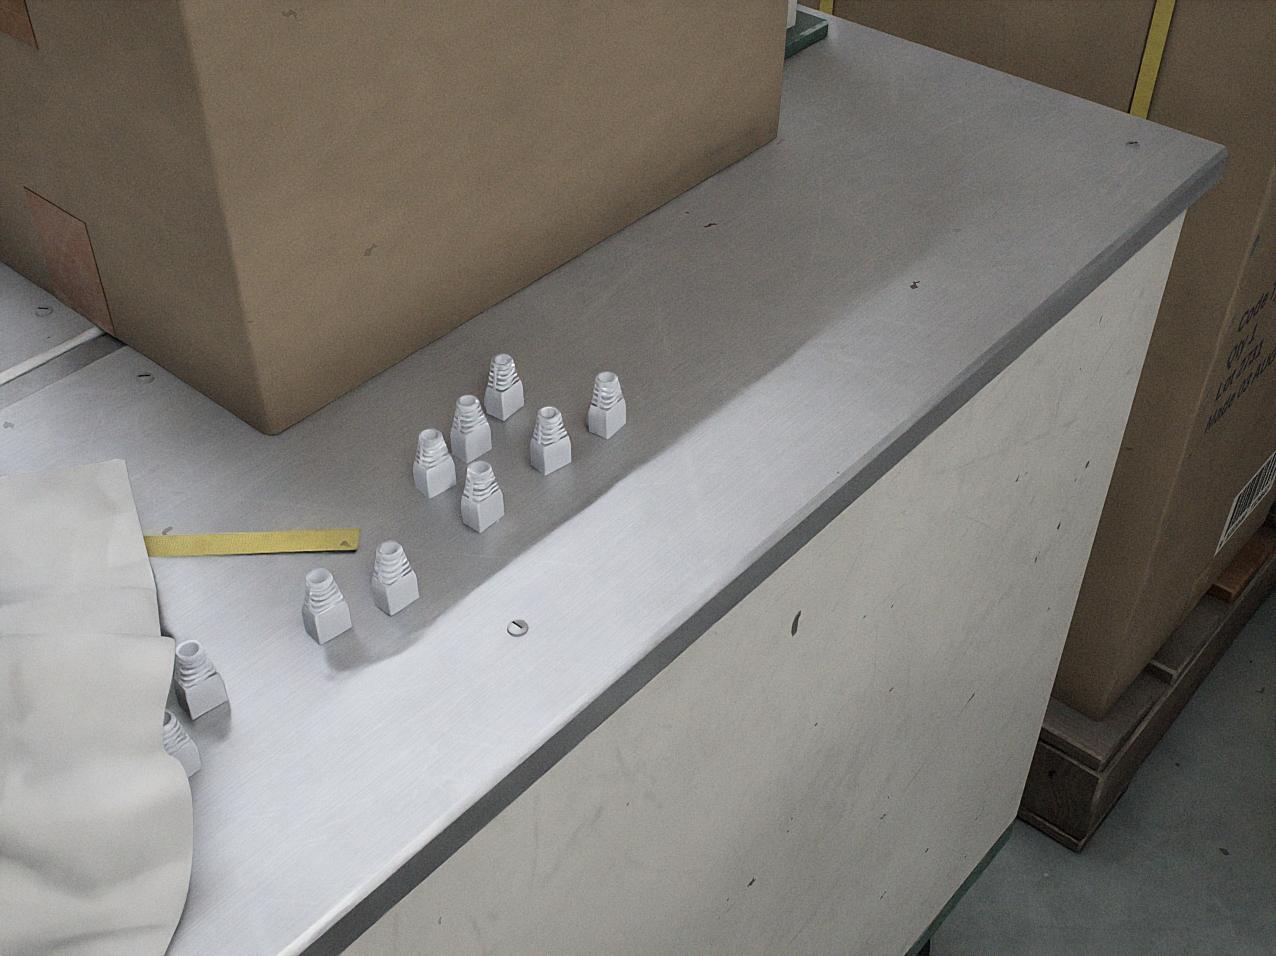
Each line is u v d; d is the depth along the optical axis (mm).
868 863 929
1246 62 933
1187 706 1503
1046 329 714
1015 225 755
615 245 737
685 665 589
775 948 853
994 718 1018
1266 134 947
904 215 762
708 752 647
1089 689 1297
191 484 596
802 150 814
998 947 1291
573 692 513
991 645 930
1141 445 1132
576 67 667
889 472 669
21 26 582
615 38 680
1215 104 960
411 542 571
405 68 588
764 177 791
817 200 773
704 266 723
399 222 623
